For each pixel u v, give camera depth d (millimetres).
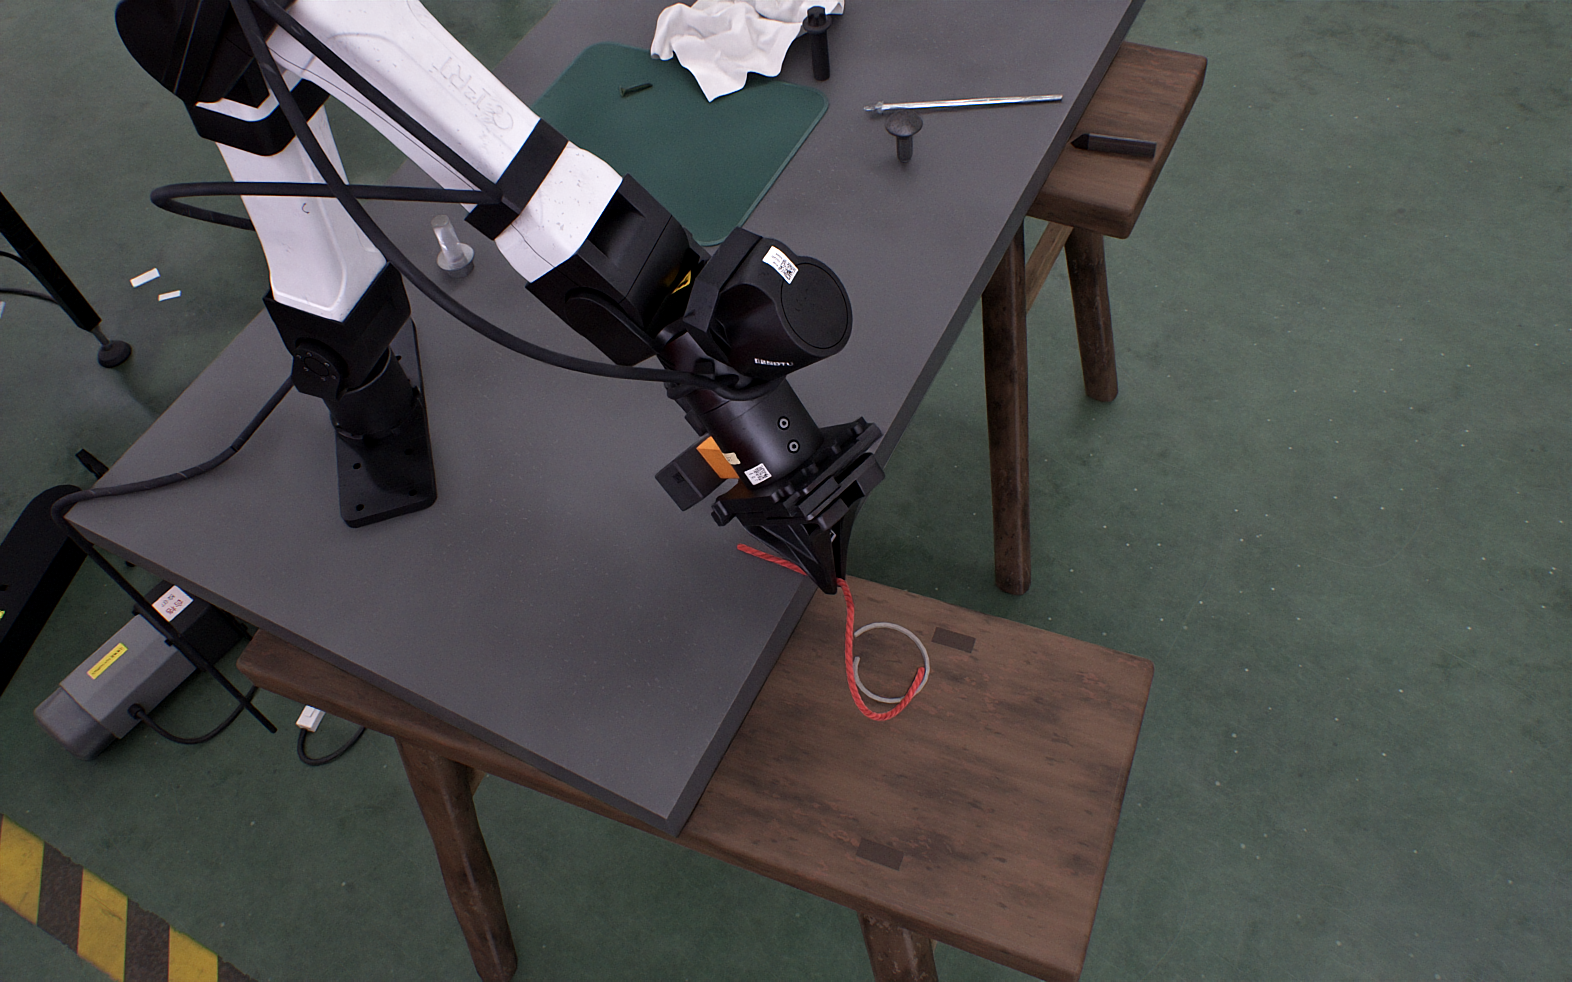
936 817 767
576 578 858
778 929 1305
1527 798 1286
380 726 874
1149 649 1441
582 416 946
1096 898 728
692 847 804
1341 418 1598
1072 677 811
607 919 1335
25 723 1580
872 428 734
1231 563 1494
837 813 777
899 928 797
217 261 2077
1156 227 1844
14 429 1900
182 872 1430
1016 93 1107
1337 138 1906
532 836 1402
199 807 1477
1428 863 1260
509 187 640
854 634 832
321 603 873
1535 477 1510
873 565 1558
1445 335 1656
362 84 589
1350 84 1975
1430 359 1635
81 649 1637
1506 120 1882
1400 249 1756
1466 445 1550
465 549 885
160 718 1558
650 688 800
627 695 799
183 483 957
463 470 929
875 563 1559
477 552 882
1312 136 1916
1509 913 1223
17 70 2516
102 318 2028
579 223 661
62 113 2401
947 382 1719
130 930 1395
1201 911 1261
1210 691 1401
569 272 671
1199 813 1321
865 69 1156
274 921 1381
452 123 629
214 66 626
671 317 693
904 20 1193
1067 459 1616
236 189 638
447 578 872
